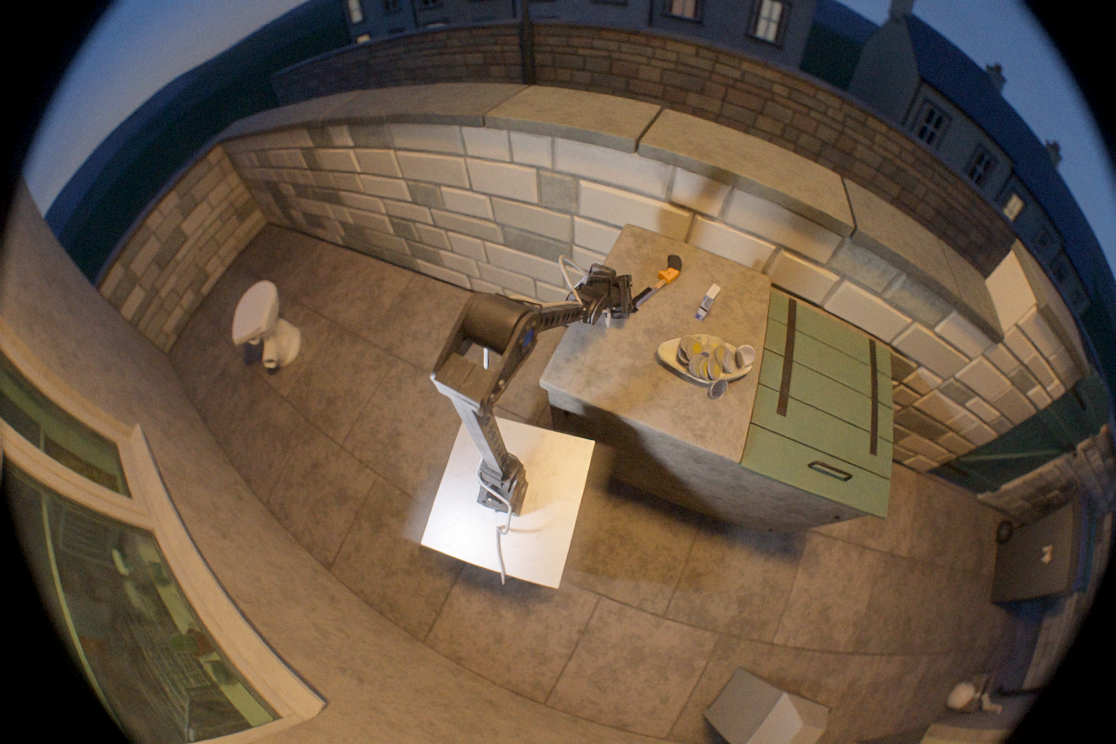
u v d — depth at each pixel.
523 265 1.680
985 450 0.996
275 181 1.977
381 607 1.245
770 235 0.970
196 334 2.029
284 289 2.199
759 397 0.893
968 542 1.127
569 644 1.205
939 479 1.403
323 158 1.537
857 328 1.057
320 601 0.985
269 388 1.786
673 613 1.260
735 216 0.983
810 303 1.102
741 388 0.890
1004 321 0.597
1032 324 0.459
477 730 0.697
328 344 1.941
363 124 1.244
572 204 1.249
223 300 2.201
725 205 0.981
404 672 0.861
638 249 1.136
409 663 0.944
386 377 1.828
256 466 1.534
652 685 1.089
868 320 0.989
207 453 1.321
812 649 1.075
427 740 0.540
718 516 1.412
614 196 1.136
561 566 0.750
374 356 1.895
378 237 2.035
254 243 2.553
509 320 0.404
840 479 0.764
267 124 1.453
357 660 0.766
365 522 1.444
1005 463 0.917
